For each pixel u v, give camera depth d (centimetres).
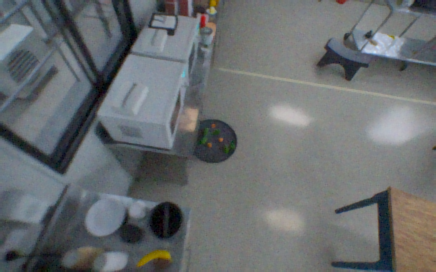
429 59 339.3
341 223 212.3
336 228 209.3
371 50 338.7
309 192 226.6
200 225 200.1
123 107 112.2
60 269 101.9
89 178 130.8
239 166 235.7
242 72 317.0
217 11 235.6
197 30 171.3
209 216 205.0
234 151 241.5
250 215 208.8
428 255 132.4
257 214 209.9
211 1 234.3
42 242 94.5
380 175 245.0
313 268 189.3
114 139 137.8
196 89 171.1
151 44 142.7
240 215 208.0
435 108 312.0
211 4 235.1
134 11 155.2
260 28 383.2
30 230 90.8
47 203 86.9
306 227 207.4
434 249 134.6
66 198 105.3
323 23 410.9
